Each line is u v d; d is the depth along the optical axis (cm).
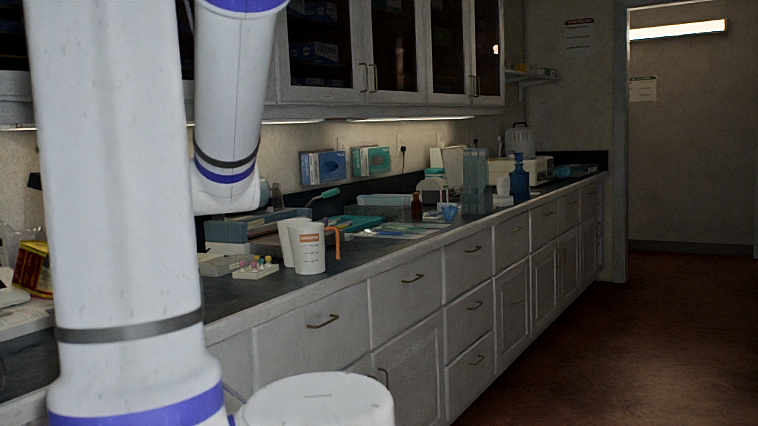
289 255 192.1
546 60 500.9
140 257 56.2
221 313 146.4
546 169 403.0
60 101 54.7
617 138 480.6
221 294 163.8
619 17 468.6
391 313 208.6
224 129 90.8
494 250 288.8
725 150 563.5
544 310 359.1
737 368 320.5
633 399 290.5
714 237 577.2
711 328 381.3
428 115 300.5
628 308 428.0
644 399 290.0
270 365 157.3
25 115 136.6
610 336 375.0
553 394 299.4
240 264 181.5
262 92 88.0
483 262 277.2
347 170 296.3
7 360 121.4
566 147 502.2
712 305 426.6
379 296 201.7
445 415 247.6
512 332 313.1
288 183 259.6
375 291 199.5
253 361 153.3
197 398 58.5
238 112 87.9
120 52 55.2
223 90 83.7
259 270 181.8
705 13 557.1
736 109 555.1
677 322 394.9
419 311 225.9
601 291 472.7
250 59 79.6
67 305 56.3
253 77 82.9
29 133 167.5
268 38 78.9
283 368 161.7
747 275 500.3
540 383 312.5
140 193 56.2
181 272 59.2
